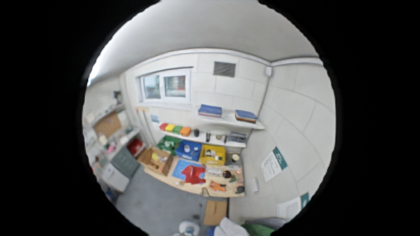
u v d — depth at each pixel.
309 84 0.146
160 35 0.239
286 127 0.383
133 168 1.032
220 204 0.918
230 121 0.685
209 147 1.182
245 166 0.916
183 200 0.938
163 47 0.441
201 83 0.779
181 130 1.004
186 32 0.278
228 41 0.386
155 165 0.767
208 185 0.729
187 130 1.019
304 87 0.195
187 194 1.072
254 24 0.127
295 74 0.247
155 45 0.355
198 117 0.697
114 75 0.531
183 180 0.745
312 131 0.150
